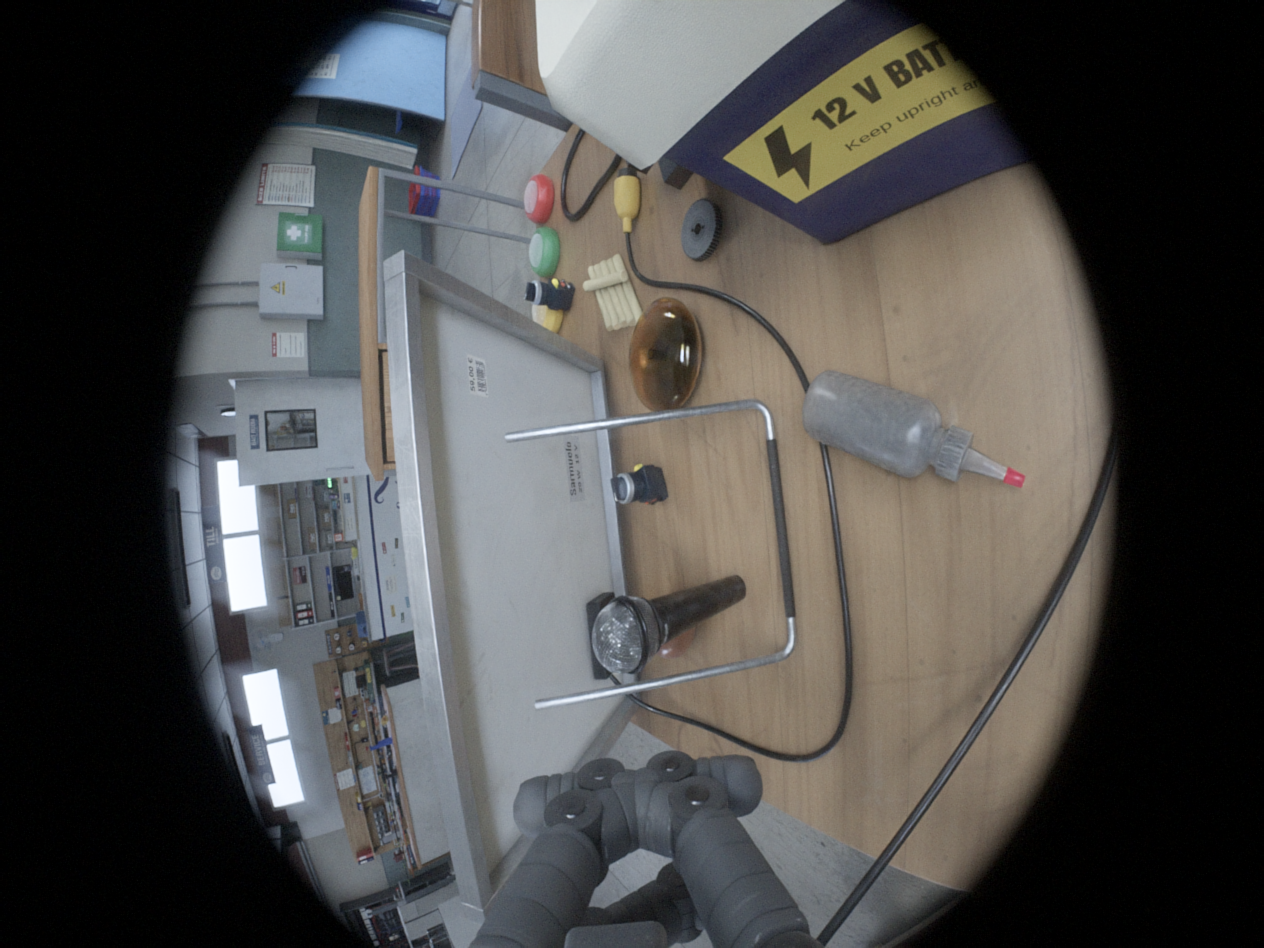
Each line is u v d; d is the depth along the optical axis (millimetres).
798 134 201
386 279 281
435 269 304
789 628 377
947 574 278
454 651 305
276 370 3637
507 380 405
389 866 6622
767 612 406
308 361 3822
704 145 206
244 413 3639
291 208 3700
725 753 463
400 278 276
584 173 599
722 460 436
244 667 5581
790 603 376
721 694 462
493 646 346
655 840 112
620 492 461
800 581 375
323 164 3885
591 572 526
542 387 464
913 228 276
